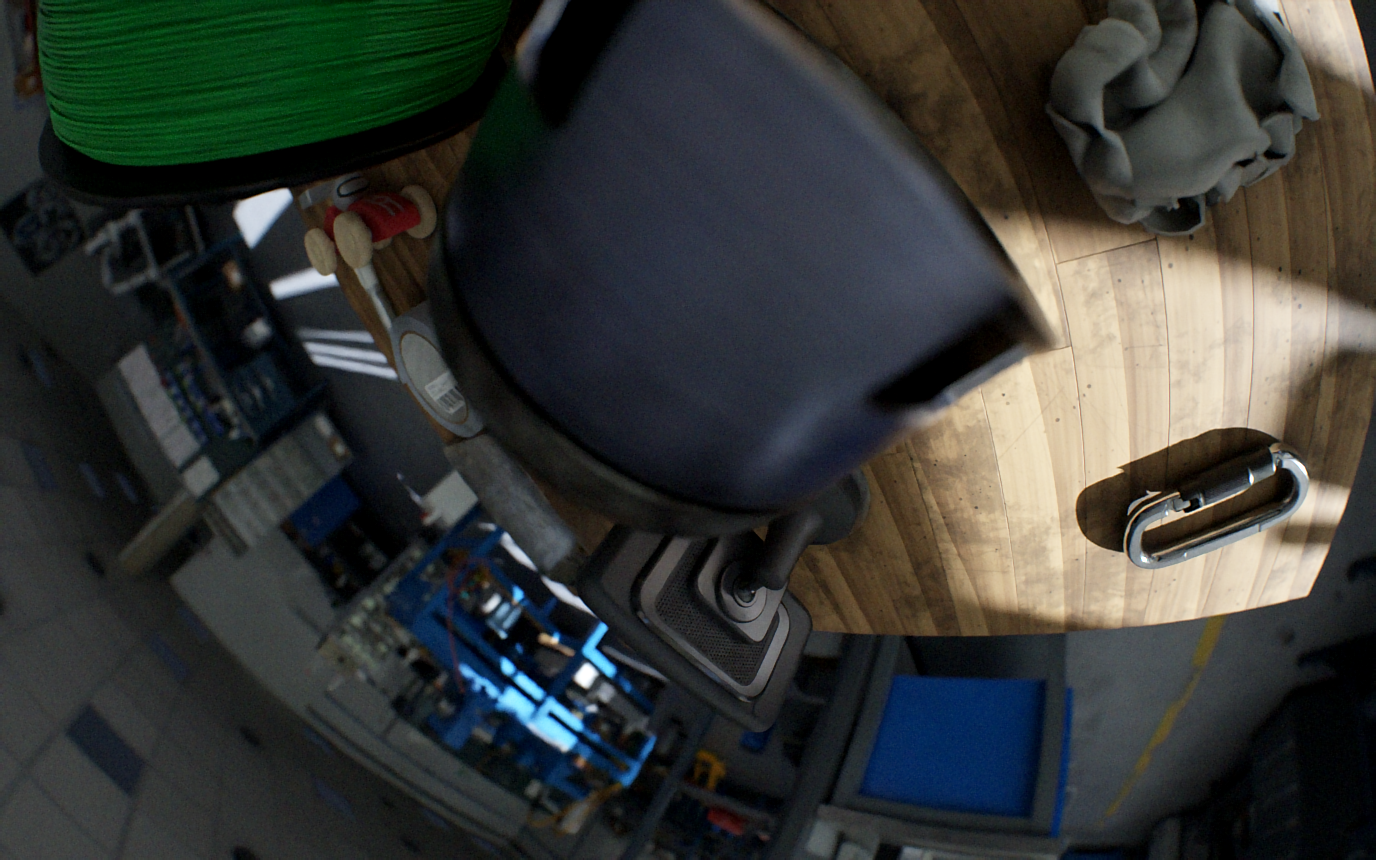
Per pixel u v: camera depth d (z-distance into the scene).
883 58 0.128
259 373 2.941
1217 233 0.095
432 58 0.104
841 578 0.308
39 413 1.779
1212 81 0.055
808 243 0.051
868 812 0.855
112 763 0.790
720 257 0.056
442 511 2.351
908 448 0.222
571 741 2.491
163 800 0.999
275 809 2.103
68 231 1.906
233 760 2.154
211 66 0.052
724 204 0.051
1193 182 0.075
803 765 1.047
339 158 0.101
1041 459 0.187
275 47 0.061
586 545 0.403
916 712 1.067
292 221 2.203
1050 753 0.720
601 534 0.418
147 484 5.019
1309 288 0.075
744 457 0.083
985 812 0.734
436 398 0.359
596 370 0.074
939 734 0.975
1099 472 0.174
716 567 0.228
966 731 0.938
